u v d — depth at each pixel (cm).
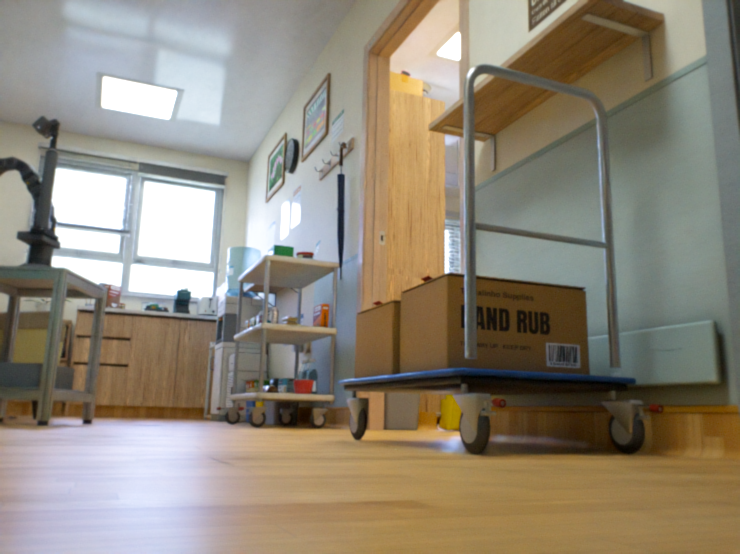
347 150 389.8
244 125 592.9
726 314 145.6
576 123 200.2
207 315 588.3
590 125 193.8
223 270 649.3
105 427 263.5
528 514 52.2
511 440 211.9
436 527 45.0
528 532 43.9
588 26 174.2
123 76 511.0
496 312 158.8
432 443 187.0
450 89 518.3
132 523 43.5
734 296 143.0
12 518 44.3
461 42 271.9
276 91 528.7
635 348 165.0
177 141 631.9
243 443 158.5
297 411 407.9
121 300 607.3
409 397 355.1
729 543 41.7
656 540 42.2
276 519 46.7
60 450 115.6
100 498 55.2
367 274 349.5
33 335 386.0
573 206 197.3
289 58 479.0
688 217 157.9
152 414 554.8
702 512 56.0
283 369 475.5
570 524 47.8
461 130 237.8
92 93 539.9
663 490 73.4
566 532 44.3
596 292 184.4
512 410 214.3
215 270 651.8
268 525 44.1
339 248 374.1
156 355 559.1
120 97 544.6
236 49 468.9
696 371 147.7
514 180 227.7
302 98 505.1
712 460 136.2
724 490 75.1
